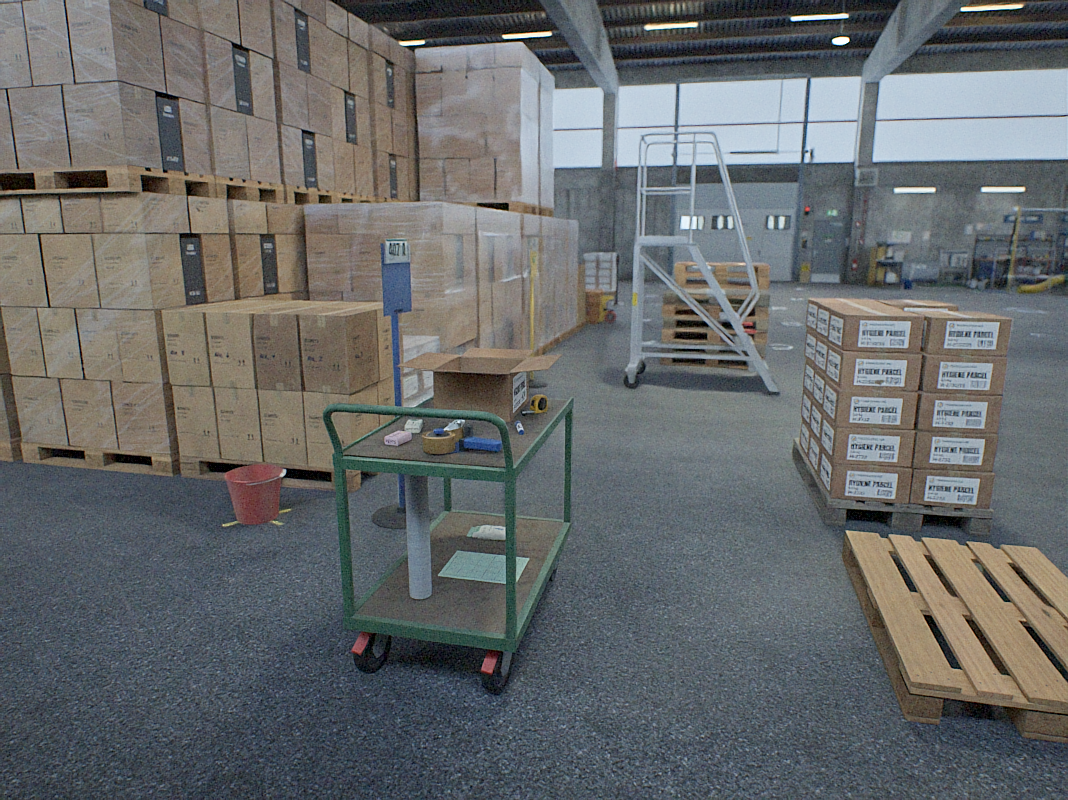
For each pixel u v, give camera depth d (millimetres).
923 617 2521
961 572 2858
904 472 3572
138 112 4059
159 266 4248
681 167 25277
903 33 19055
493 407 2641
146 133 4128
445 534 3003
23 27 3958
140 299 4227
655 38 22272
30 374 4553
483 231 6375
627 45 22583
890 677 2379
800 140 24260
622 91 25252
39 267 4350
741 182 24893
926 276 21925
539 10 20588
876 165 23807
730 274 9096
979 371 3488
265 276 5293
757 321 8021
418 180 8053
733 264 9170
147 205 4117
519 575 2631
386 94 7127
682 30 21979
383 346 4425
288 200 5532
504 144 7600
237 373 4166
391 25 22355
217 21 4632
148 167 4292
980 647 2328
